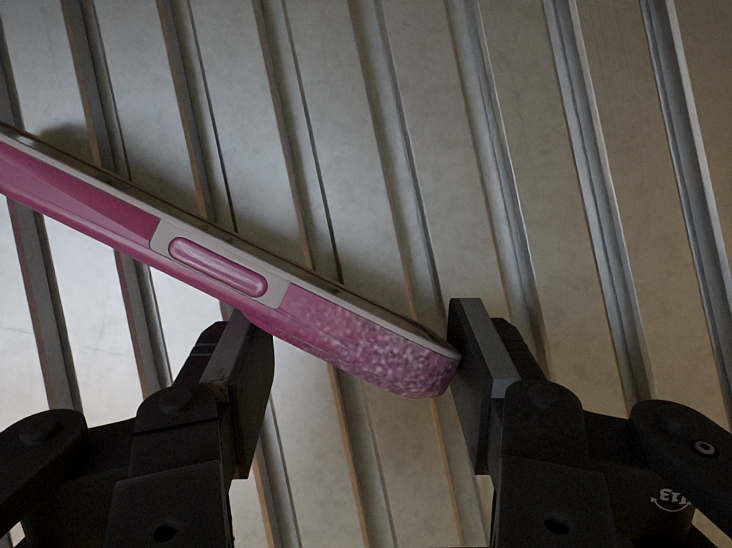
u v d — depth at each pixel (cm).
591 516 5.8
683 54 17.3
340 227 17.4
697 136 17.3
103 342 17.4
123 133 17.5
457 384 11.8
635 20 17.3
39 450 7.5
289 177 17.4
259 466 17.6
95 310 17.4
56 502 7.7
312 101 17.4
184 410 8.3
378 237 17.3
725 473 7.1
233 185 17.4
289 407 17.4
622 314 18.2
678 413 8.0
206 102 18.6
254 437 10.7
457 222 17.3
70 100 17.5
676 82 17.7
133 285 18.1
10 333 17.5
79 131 17.5
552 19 18.5
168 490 6.1
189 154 17.5
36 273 18.0
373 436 17.4
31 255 17.9
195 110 18.6
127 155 17.5
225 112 17.4
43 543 7.9
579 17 17.3
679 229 17.2
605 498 6.0
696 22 17.3
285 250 17.4
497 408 9.1
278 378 17.4
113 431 8.6
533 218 17.3
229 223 18.6
